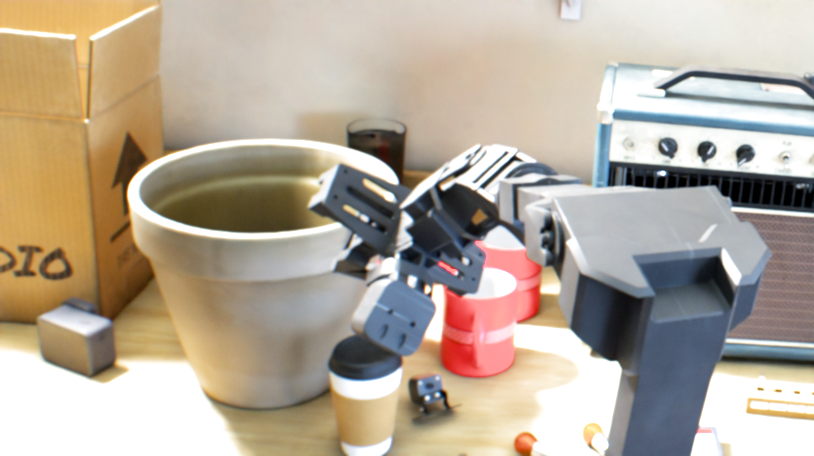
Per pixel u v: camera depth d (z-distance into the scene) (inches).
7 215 43.87
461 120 60.34
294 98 58.87
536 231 21.76
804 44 61.13
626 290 19.51
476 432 43.19
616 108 45.99
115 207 46.17
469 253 36.18
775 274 49.72
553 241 21.29
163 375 43.64
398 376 40.24
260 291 39.26
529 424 44.20
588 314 20.27
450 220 32.04
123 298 47.63
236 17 57.09
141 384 42.85
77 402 41.12
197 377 42.50
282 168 46.65
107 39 43.43
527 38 59.26
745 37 60.62
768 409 47.06
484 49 59.19
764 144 47.68
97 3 48.48
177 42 57.15
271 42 57.74
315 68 58.47
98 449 38.77
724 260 20.90
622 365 20.84
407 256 33.12
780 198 50.07
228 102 58.52
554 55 59.74
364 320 31.09
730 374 49.91
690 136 47.18
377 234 33.54
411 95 59.56
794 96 50.78
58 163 43.37
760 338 50.72
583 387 47.28
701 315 20.45
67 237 44.42
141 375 43.41
